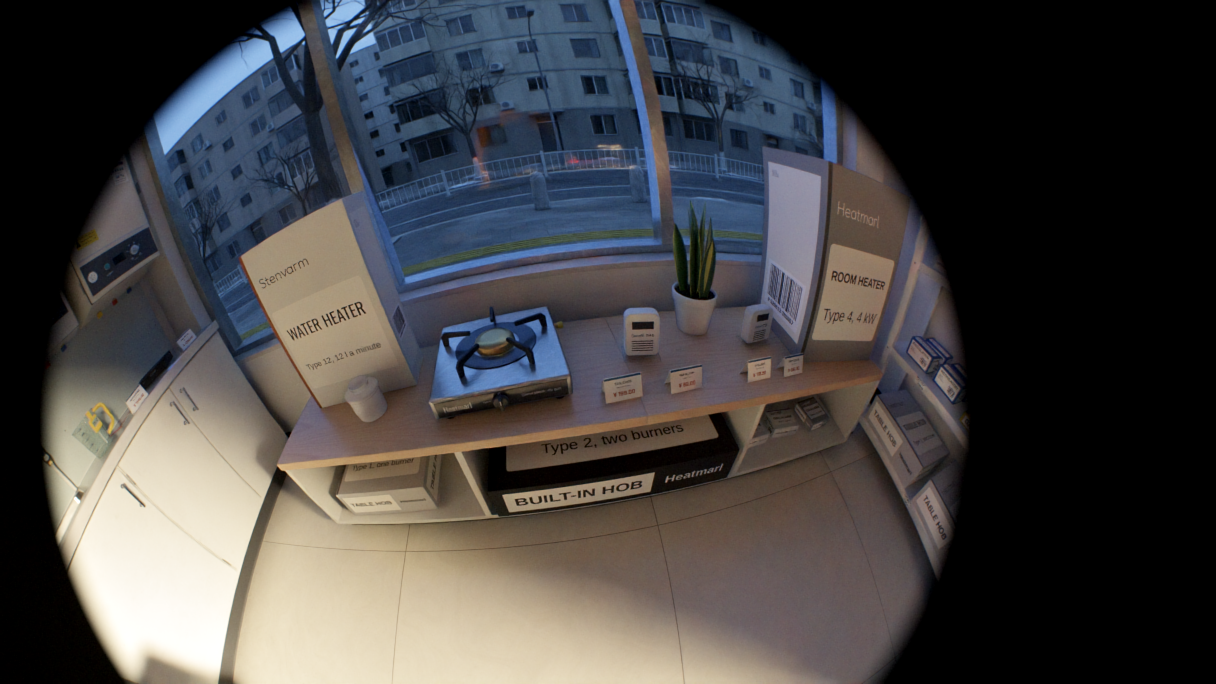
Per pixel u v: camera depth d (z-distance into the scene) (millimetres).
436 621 858
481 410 790
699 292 783
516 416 788
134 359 759
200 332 922
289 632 843
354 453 811
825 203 378
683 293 826
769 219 647
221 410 1006
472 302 1072
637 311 759
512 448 992
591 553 930
